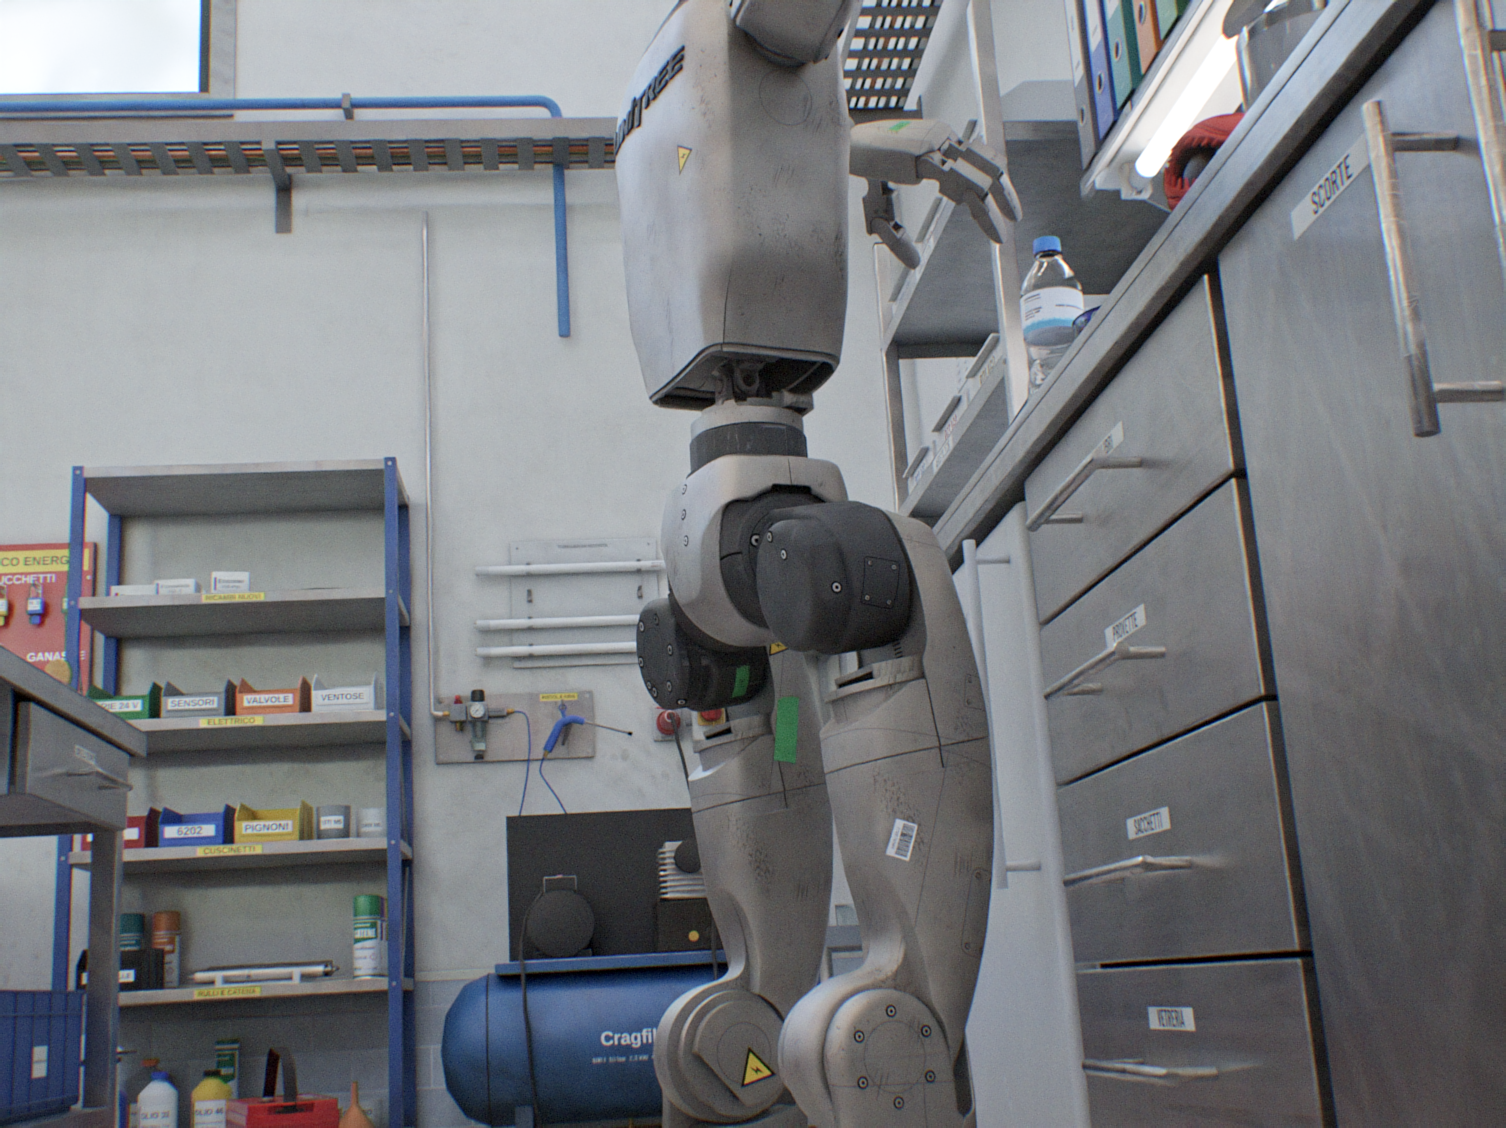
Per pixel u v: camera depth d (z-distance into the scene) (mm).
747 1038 1250
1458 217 845
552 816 4435
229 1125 3485
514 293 4946
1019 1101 1743
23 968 4378
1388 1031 947
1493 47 752
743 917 1294
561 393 4880
